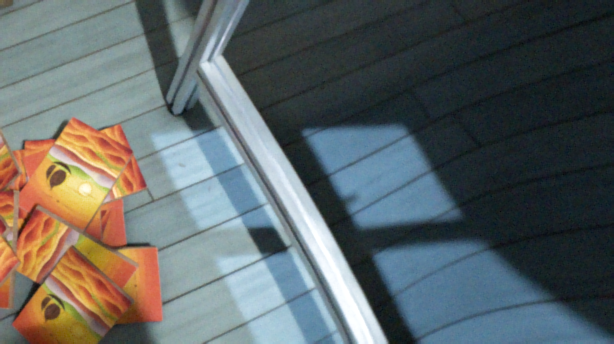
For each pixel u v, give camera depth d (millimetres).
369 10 1014
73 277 746
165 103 948
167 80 965
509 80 945
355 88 948
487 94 936
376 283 815
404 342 777
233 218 873
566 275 815
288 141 913
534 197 860
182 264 840
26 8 1035
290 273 828
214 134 922
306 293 816
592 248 830
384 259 829
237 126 690
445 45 980
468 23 997
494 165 882
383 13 1011
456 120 918
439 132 910
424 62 966
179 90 869
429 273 816
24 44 1005
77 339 757
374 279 818
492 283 808
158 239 856
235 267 836
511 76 948
